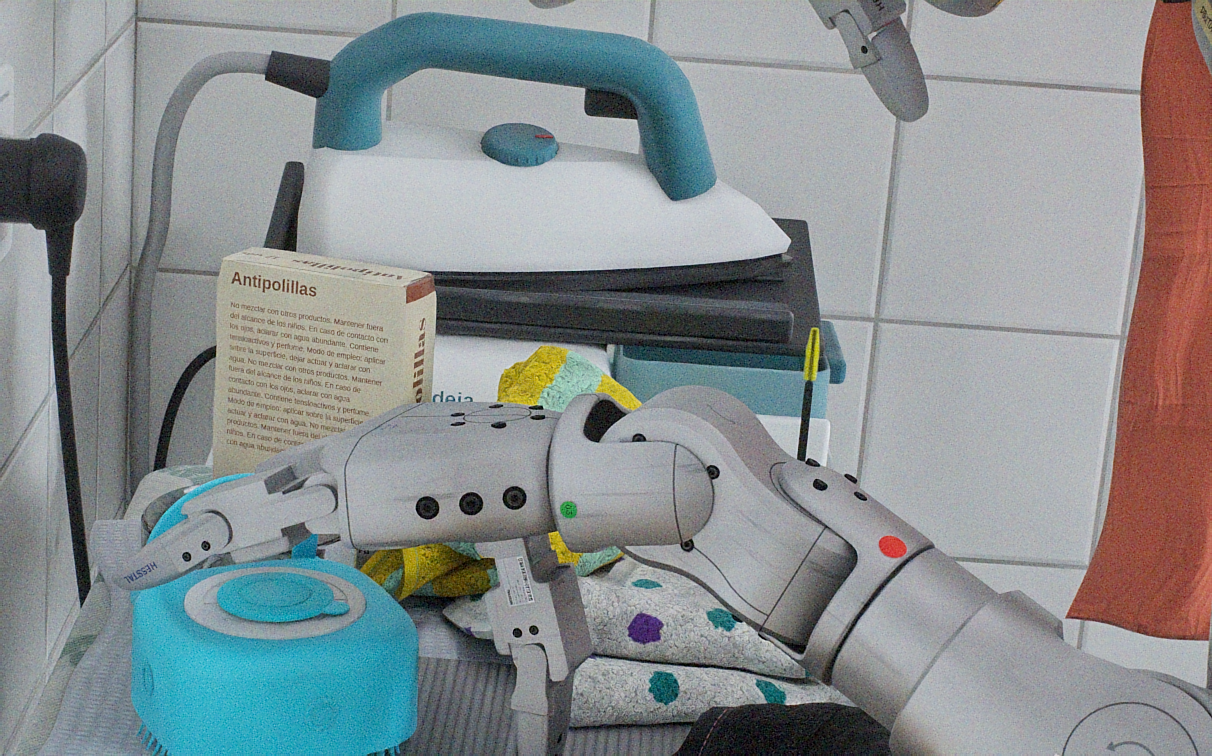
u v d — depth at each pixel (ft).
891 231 5.180
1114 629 5.435
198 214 5.159
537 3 4.071
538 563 3.065
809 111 5.107
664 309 4.403
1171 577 4.525
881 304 5.224
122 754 3.270
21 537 4.237
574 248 4.493
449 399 4.376
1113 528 4.552
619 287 4.537
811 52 5.073
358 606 3.271
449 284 4.476
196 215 5.159
